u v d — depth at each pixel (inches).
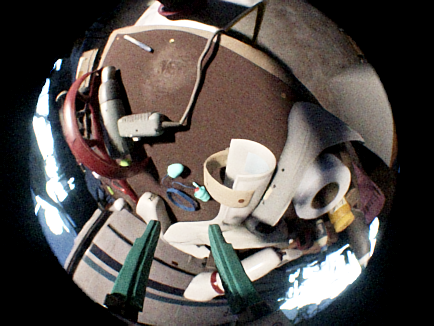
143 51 5.39
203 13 5.79
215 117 7.57
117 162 12.63
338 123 3.60
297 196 7.19
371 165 22.54
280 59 24.31
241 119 7.27
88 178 123.00
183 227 13.98
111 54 5.15
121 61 5.80
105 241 20.24
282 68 4.89
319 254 108.69
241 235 8.46
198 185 10.94
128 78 6.80
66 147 123.99
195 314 17.98
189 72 6.24
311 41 14.38
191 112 7.69
